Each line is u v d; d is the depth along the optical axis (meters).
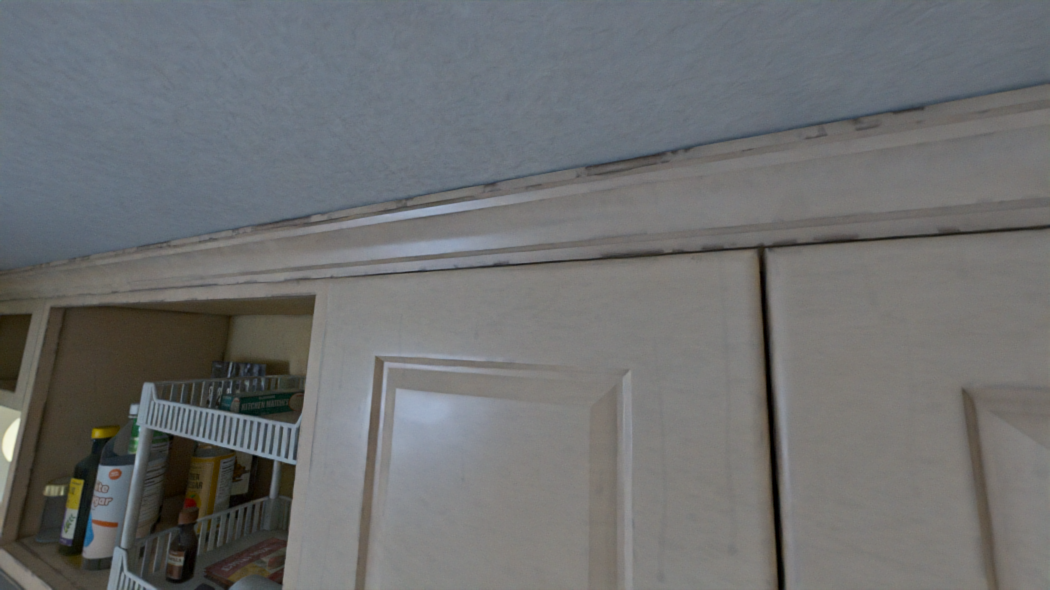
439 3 0.132
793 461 0.191
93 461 0.659
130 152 0.247
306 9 0.136
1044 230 0.167
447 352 0.291
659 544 0.211
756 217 0.221
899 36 0.139
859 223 0.205
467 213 0.291
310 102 0.189
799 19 0.133
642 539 0.215
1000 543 0.162
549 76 0.165
